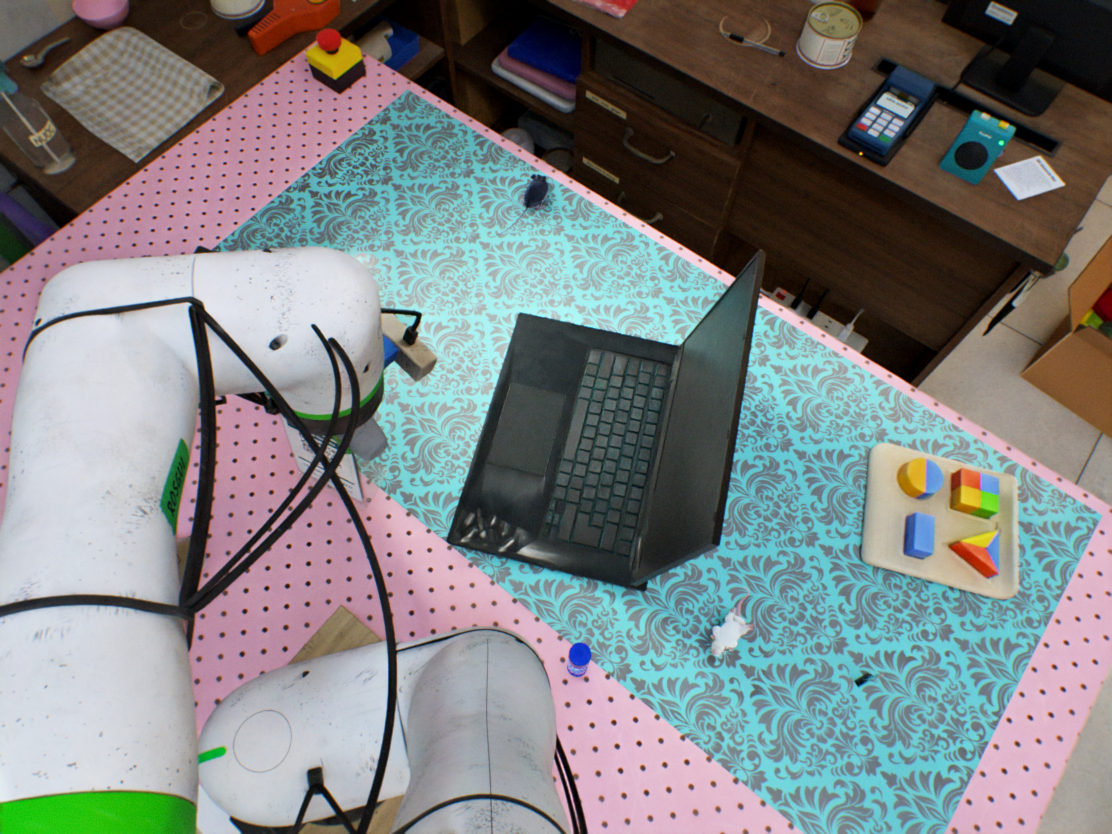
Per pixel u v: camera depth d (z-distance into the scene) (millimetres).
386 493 1002
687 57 1473
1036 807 846
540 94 1841
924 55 1479
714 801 847
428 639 702
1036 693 898
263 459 1022
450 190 1224
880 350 1919
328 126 1285
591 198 1220
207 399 460
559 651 916
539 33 1853
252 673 904
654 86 1564
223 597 942
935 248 1442
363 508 993
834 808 844
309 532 979
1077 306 1806
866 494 997
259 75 1446
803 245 1658
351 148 1262
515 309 1126
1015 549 951
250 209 1207
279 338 520
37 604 354
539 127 2164
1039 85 1428
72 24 1505
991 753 870
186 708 376
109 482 417
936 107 1418
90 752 320
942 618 934
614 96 1633
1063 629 931
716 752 868
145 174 1237
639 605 939
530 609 936
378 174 1238
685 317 1121
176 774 348
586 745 872
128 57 1450
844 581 953
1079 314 1825
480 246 1176
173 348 497
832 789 852
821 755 867
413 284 1144
